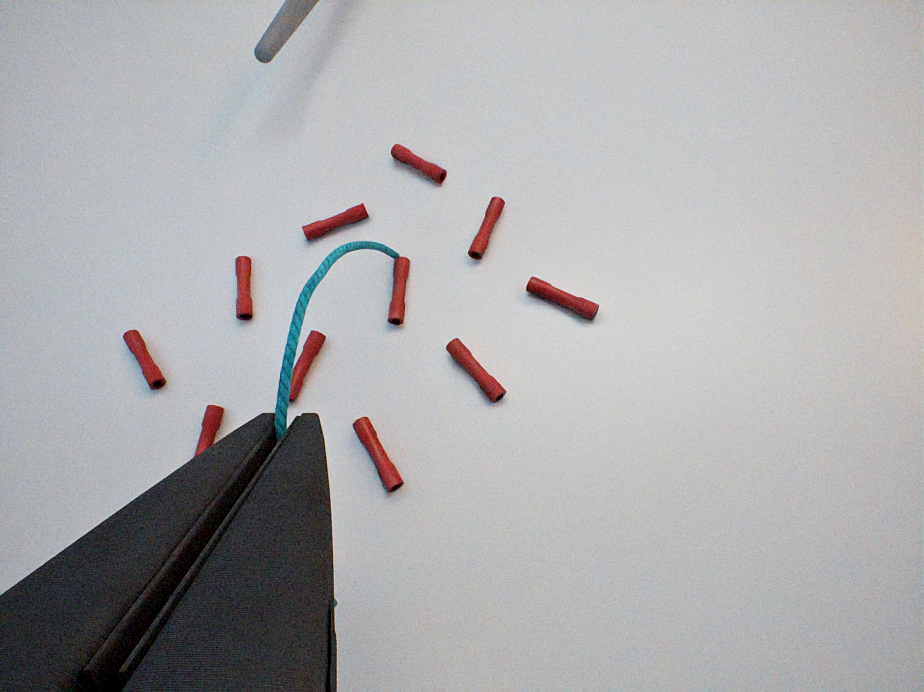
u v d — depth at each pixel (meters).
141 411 0.227
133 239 0.264
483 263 0.238
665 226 0.236
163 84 0.306
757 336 0.212
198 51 0.314
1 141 0.302
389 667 0.181
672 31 0.281
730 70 0.266
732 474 0.193
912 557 0.177
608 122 0.262
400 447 0.210
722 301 0.219
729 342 0.212
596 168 0.252
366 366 0.225
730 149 0.248
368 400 0.219
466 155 0.263
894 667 0.166
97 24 0.334
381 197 0.258
